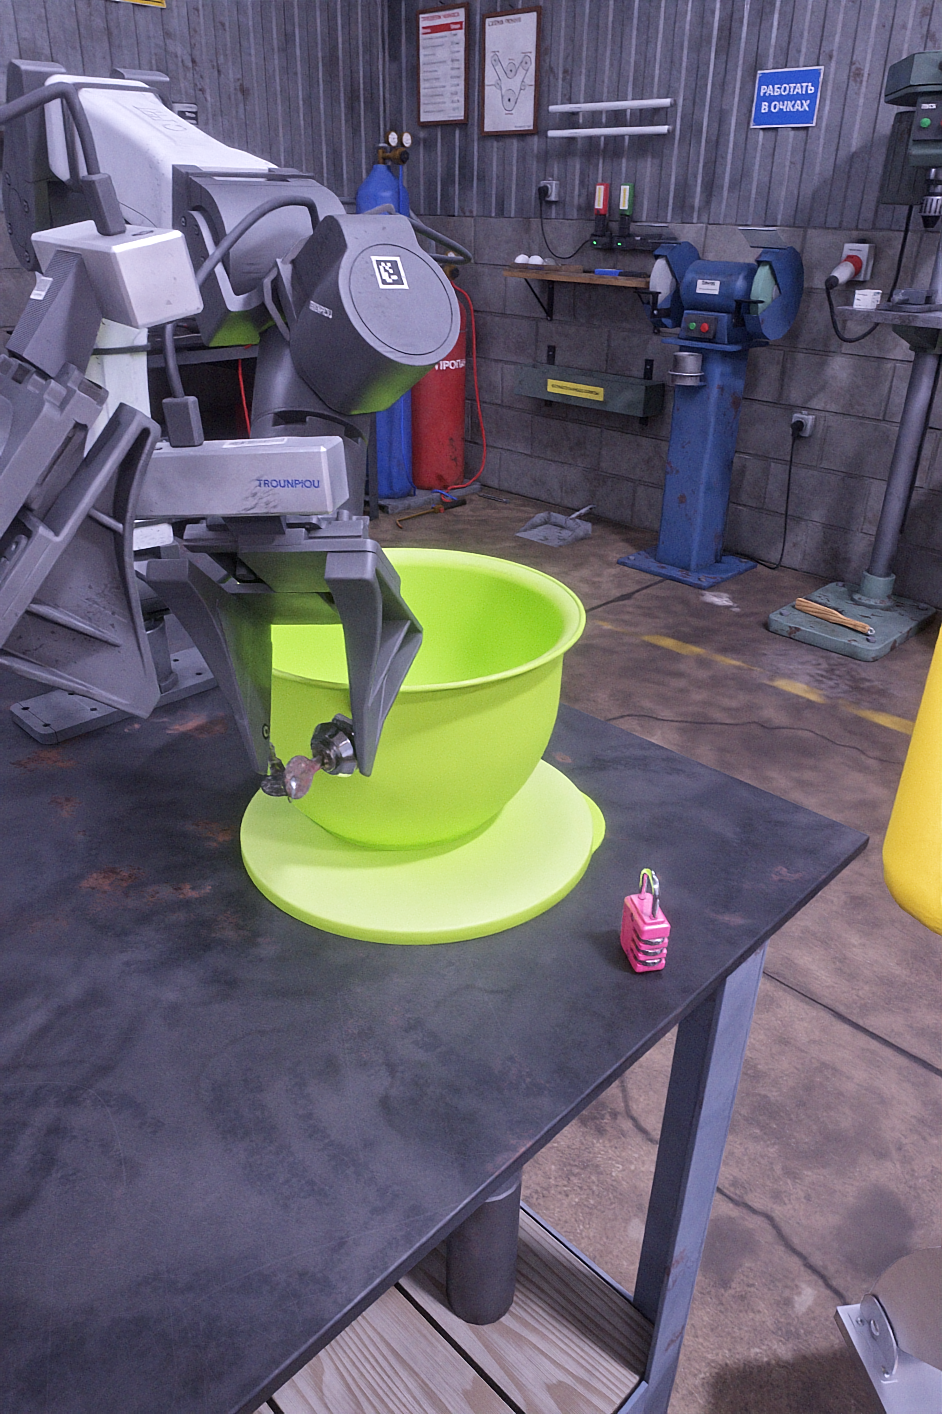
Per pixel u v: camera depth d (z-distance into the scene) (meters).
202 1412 0.347
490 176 4.159
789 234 3.355
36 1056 0.491
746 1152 1.433
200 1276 0.392
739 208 3.447
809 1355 1.176
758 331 3.184
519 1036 0.509
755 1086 1.542
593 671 2.912
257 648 0.483
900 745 2.541
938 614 3.379
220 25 3.815
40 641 0.350
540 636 0.682
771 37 3.183
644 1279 0.973
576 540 4.036
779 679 2.886
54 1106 0.464
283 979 0.544
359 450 0.458
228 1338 0.370
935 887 0.136
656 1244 0.940
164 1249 0.401
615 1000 0.534
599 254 3.909
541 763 0.739
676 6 3.373
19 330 0.334
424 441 4.453
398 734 0.548
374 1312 0.989
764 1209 1.351
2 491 0.312
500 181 4.141
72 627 0.347
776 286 3.156
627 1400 0.935
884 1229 1.325
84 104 0.536
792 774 2.400
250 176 0.461
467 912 0.582
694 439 3.473
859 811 2.257
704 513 3.575
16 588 0.320
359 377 0.407
